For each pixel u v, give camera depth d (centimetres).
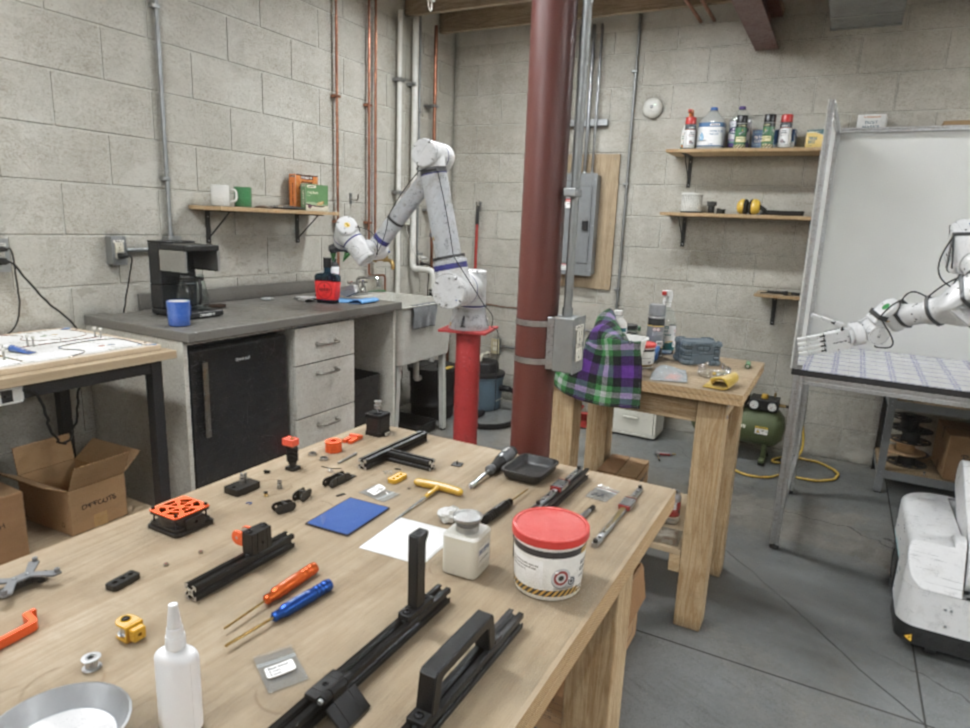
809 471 377.7
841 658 211.1
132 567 84.7
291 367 289.6
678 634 219.9
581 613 79.0
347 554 90.4
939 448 353.0
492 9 431.0
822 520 313.2
